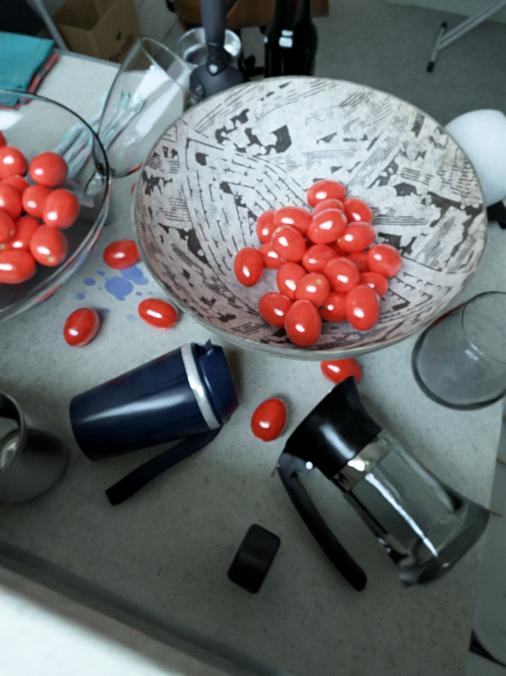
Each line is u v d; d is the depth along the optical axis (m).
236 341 0.320
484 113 0.437
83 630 0.147
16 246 0.401
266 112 0.453
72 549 0.371
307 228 0.438
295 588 0.357
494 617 0.665
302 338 0.368
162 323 0.436
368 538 0.373
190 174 0.440
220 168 0.462
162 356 0.377
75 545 0.372
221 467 0.399
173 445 0.408
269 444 0.408
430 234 0.421
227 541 0.373
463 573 0.361
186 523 0.379
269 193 0.490
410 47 2.134
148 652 0.149
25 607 0.149
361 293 0.383
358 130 0.456
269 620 0.348
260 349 0.318
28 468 0.337
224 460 0.401
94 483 0.393
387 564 0.364
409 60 2.091
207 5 0.380
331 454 0.339
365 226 0.432
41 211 0.415
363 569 0.363
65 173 0.429
